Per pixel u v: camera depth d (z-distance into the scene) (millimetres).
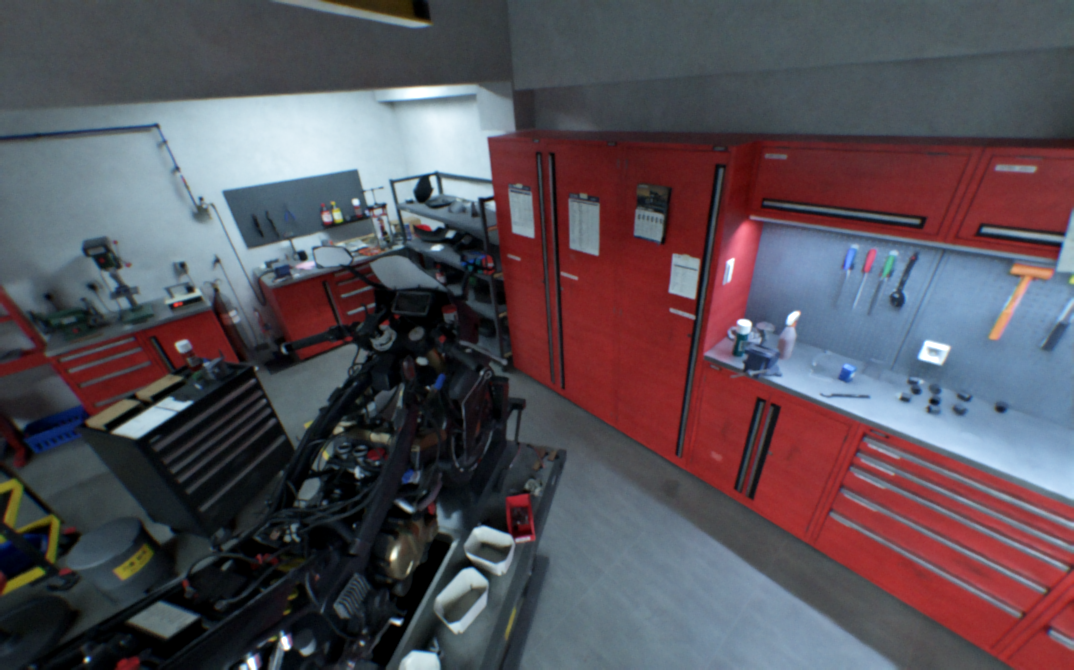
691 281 2207
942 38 1440
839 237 2031
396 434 1325
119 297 3368
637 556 2356
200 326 3722
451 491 1973
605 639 2012
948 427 1748
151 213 3678
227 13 1897
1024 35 1314
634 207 2291
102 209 3472
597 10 2311
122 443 2084
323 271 4148
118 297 3364
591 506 2656
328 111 4306
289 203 4333
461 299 1449
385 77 2418
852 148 1654
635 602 2147
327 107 4288
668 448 2848
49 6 1574
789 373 2130
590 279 2766
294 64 2120
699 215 2033
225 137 3836
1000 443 1658
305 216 4472
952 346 1875
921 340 1950
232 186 3991
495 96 3140
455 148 4142
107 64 1715
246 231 4168
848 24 1598
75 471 3217
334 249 1440
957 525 1734
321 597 981
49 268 3386
